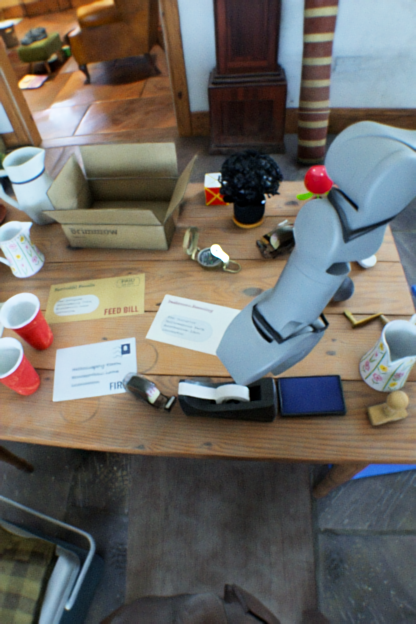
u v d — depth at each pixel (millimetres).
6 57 2257
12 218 1031
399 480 1206
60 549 943
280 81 1951
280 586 723
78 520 1266
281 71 1984
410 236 1807
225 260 811
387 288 748
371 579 1058
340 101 2215
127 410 671
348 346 687
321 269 375
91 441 646
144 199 980
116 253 893
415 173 290
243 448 610
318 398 629
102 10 2793
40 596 825
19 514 1295
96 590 1132
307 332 455
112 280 845
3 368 686
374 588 1043
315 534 1157
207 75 2181
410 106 2171
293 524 788
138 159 886
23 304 726
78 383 711
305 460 592
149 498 858
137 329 765
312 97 1903
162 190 945
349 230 341
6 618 778
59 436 658
